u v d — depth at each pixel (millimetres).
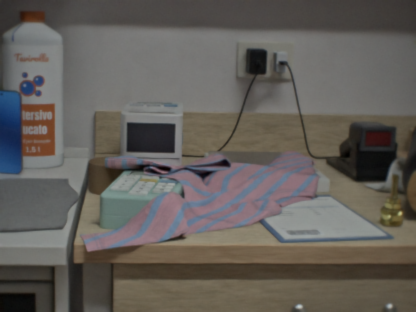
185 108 1573
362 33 1557
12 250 965
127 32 1531
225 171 1293
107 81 1551
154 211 1019
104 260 985
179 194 1077
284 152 1468
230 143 1576
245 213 1128
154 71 1552
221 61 1555
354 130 1382
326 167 1484
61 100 1407
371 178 1360
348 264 1019
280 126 1574
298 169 1317
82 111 1562
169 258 989
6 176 1343
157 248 985
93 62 1541
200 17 1532
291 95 1579
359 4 1544
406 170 1115
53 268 1041
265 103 1580
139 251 985
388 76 1581
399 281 1028
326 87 1579
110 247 970
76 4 1513
